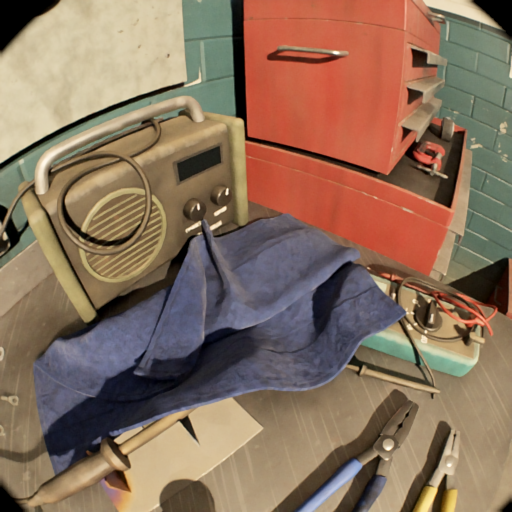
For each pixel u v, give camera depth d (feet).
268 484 0.751
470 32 2.111
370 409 0.918
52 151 0.850
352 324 1.018
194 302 1.131
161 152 1.087
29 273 1.283
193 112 1.258
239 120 1.244
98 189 0.950
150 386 0.956
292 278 1.270
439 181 1.715
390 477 0.730
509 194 3.083
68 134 1.206
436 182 1.700
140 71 1.254
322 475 0.765
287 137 1.821
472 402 0.873
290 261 1.346
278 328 1.162
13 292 1.219
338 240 1.557
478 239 3.799
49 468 0.695
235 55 1.830
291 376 0.925
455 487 0.626
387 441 0.788
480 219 3.618
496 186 3.174
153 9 1.064
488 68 2.287
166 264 1.449
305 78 1.487
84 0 0.745
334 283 1.278
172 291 1.139
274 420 0.912
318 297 1.241
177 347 1.018
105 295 1.185
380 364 1.043
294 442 0.853
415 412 0.848
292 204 1.967
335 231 1.880
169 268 1.428
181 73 1.467
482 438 0.757
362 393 0.965
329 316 1.087
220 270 1.226
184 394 0.775
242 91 2.085
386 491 0.696
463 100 2.822
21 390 0.906
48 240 0.832
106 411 0.893
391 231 1.622
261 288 1.253
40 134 0.989
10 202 1.071
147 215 1.006
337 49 1.265
